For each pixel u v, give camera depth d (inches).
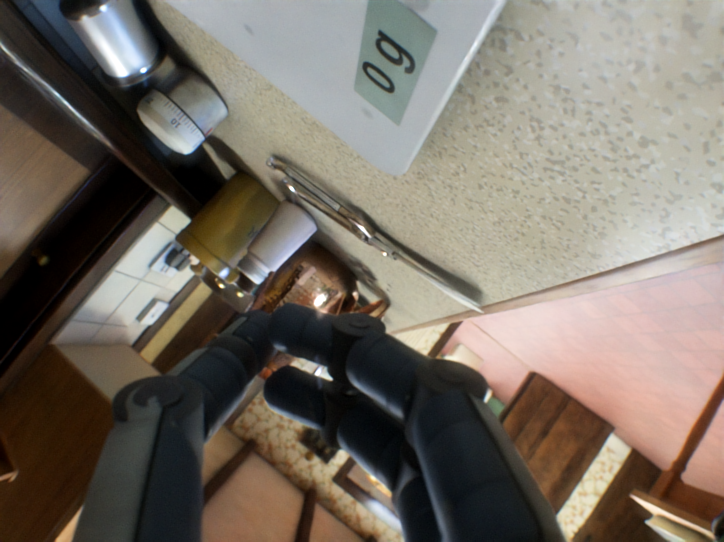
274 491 136.09
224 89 14.01
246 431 157.32
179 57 14.33
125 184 35.79
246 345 5.12
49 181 29.94
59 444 35.34
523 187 7.35
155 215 37.96
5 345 32.77
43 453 35.08
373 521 154.70
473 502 2.70
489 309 14.37
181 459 3.21
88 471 35.15
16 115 23.91
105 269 36.60
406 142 7.27
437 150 8.27
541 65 4.99
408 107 6.35
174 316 94.05
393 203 12.25
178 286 53.50
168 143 14.82
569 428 157.33
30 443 35.13
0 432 32.30
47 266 34.14
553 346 129.62
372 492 247.11
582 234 7.29
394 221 13.51
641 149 4.96
